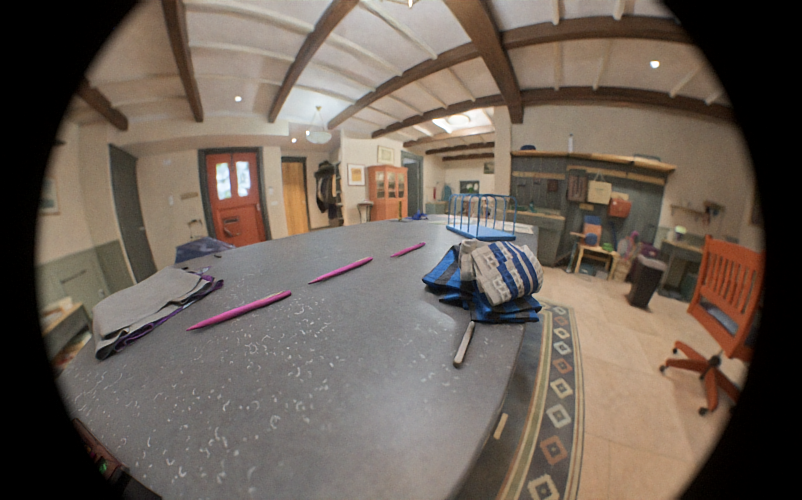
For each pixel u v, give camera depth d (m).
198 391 0.074
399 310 0.205
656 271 0.850
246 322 0.166
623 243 1.532
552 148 2.035
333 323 0.180
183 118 1.274
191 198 2.135
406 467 0.060
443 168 7.079
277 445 0.062
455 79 1.801
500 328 0.164
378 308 0.209
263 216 3.494
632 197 1.363
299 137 3.575
